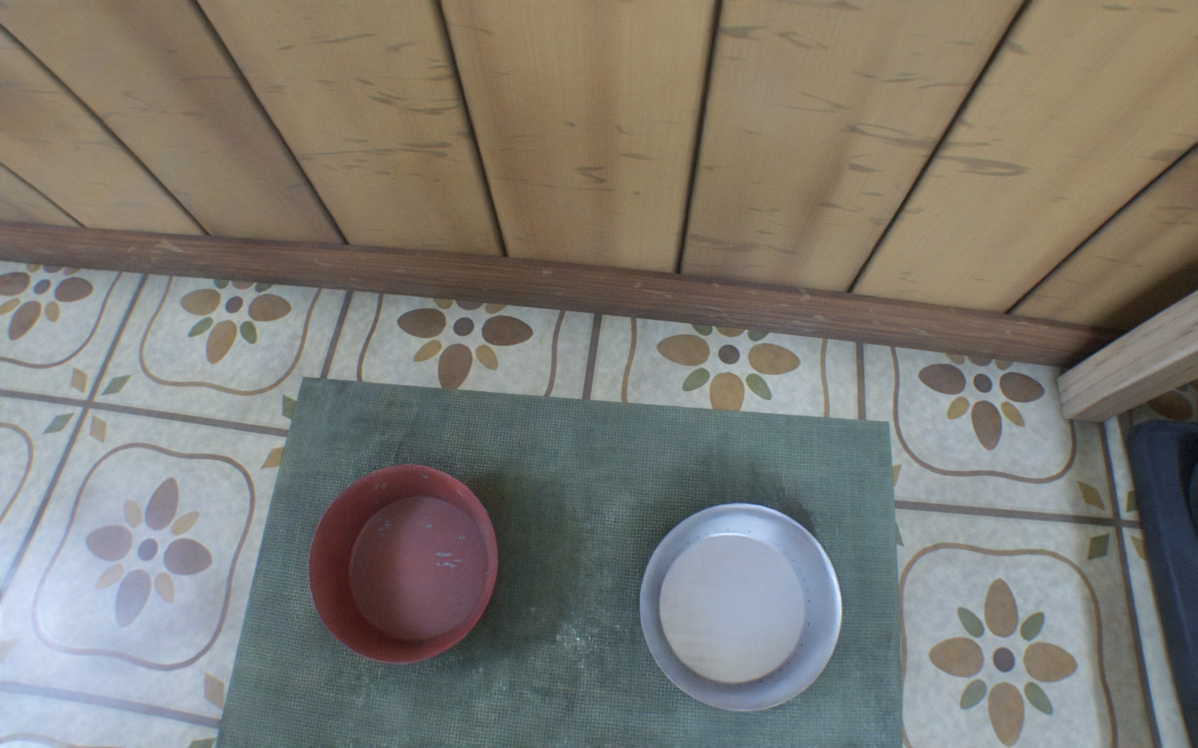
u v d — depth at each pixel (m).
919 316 0.490
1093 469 0.493
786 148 0.356
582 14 0.289
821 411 0.516
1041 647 0.439
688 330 0.544
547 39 0.305
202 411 0.516
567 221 0.450
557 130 0.366
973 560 0.466
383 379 0.528
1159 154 0.312
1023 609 0.451
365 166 0.413
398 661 0.399
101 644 0.440
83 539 0.472
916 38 0.275
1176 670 0.425
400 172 0.416
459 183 0.422
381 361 0.534
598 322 0.548
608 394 0.522
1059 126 0.306
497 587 0.460
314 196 0.452
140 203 0.477
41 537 0.472
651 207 0.424
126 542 0.471
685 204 0.419
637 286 0.503
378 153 0.400
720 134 0.354
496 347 0.539
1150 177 0.327
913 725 0.421
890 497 0.487
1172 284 0.414
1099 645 0.439
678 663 0.428
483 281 0.521
